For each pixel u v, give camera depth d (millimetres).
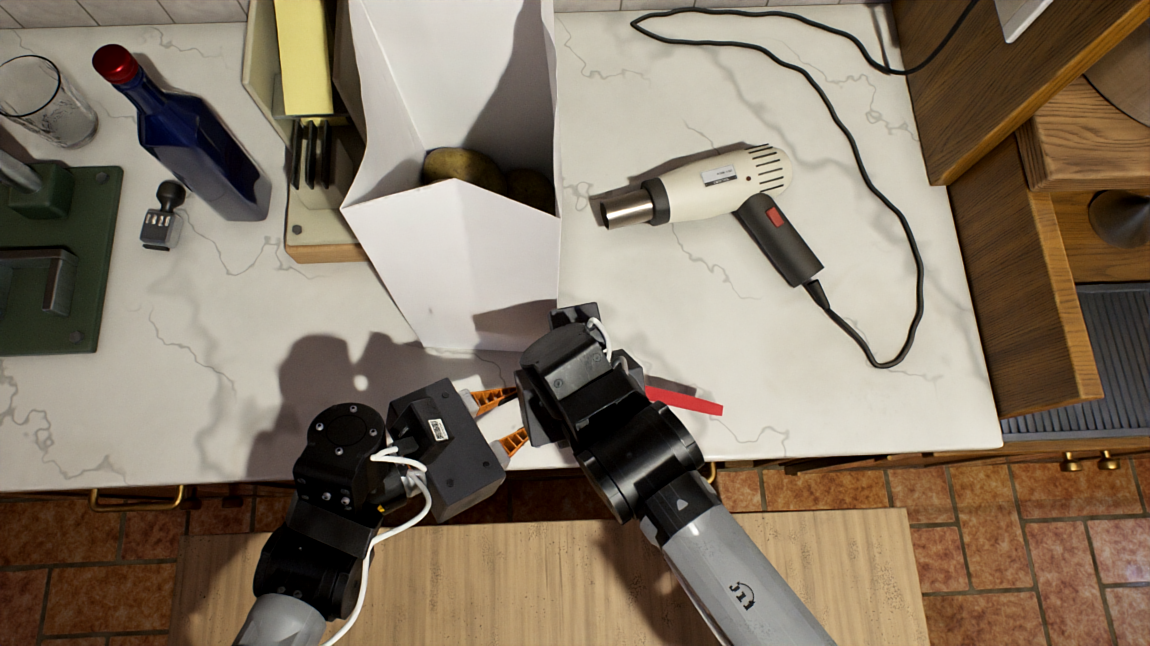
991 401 789
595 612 750
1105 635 1552
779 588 396
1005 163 761
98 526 1598
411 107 682
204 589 753
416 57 598
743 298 822
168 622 1541
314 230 780
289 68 723
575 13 936
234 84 899
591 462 447
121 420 774
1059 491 1641
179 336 802
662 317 814
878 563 768
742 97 901
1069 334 683
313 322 808
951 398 790
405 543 769
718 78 909
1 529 1594
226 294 817
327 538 510
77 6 886
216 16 914
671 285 826
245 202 794
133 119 883
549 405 512
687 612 751
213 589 753
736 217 852
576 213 852
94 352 791
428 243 519
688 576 412
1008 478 1649
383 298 818
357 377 790
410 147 682
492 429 775
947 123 823
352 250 791
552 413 517
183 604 749
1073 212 1079
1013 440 951
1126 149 703
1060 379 691
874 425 780
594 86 904
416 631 743
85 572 1570
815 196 861
